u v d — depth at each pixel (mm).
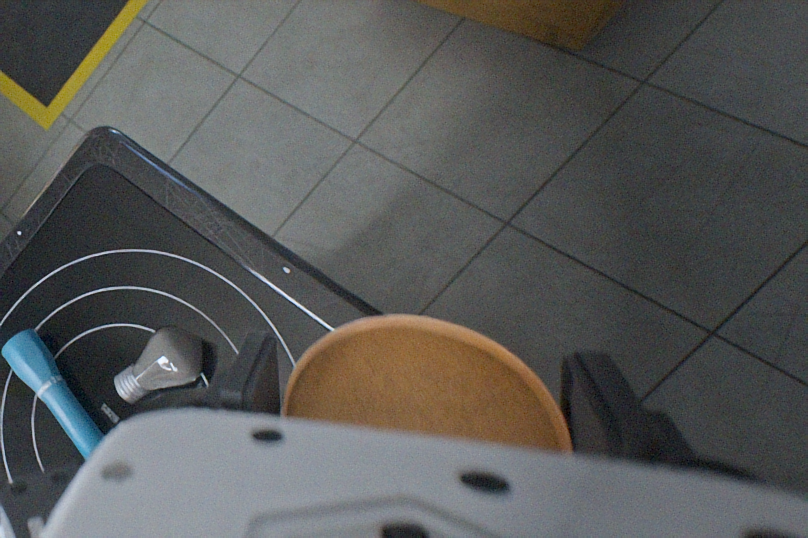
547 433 156
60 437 560
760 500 87
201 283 534
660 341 1210
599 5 1215
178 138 1706
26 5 2033
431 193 1416
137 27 1837
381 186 1461
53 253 603
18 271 616
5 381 597
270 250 513
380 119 1494
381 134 1486
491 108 1403
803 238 1162
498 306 1321
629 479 93
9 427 585
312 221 1509
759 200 1196
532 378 156
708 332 1186
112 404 546
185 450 111
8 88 1997
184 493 100
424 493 93
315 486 97
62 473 147
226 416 120
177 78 1745
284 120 1590
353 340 179
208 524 93
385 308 1405
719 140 1237
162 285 548
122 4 1872
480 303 1335
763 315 1162
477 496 92
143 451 113
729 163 1224
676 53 1292
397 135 1471
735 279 1187
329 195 1505
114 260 573
